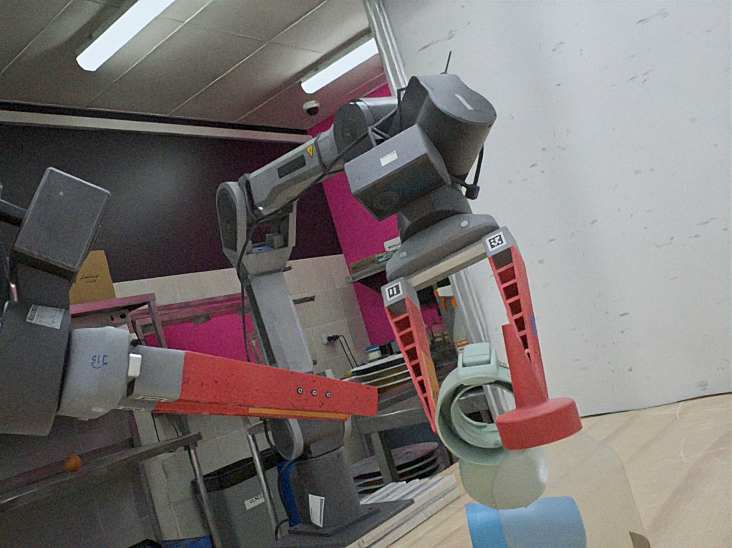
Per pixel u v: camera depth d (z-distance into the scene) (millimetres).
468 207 581
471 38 1335
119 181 4207
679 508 683
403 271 569
